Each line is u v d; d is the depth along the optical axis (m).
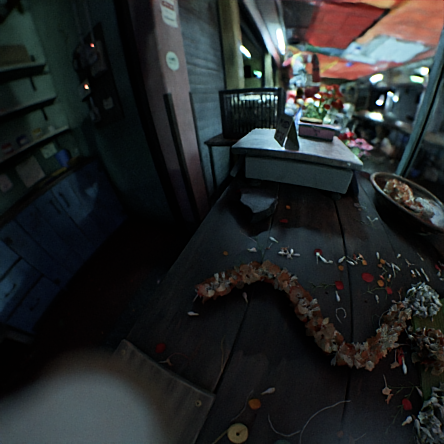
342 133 1.000
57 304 0.819
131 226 1.496
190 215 1.139
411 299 0.143
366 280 0.200
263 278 0.229
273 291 0.221
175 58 0.520
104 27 0.340
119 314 0.820
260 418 0.097
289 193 0.413
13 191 0.631
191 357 0.160
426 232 0.214
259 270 0.222
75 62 0.464
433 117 1.796
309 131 0.414
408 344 0.104
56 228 0.809
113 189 1.359
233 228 0.332
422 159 1.710
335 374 0.118
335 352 0.139
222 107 0.742
